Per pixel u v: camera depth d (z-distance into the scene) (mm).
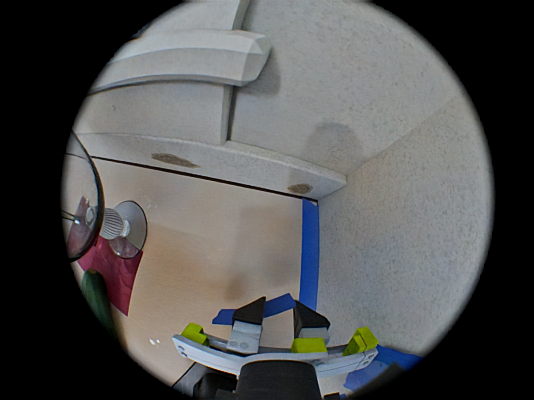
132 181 144
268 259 188
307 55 60
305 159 175
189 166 170
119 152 120
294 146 154
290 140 145
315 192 227
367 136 122
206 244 166
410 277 75
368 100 83
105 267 80
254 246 188
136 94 56
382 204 130
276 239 203
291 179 193
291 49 57
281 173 180
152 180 160
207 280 149
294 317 110
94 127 58
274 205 222
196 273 146
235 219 192
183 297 126
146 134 104
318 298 189
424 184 82
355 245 156
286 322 158
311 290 190
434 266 56
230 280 160
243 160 158
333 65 64
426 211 77
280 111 110
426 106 61
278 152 166
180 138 120
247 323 81
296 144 150
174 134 113
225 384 61
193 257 153
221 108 91
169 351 74
